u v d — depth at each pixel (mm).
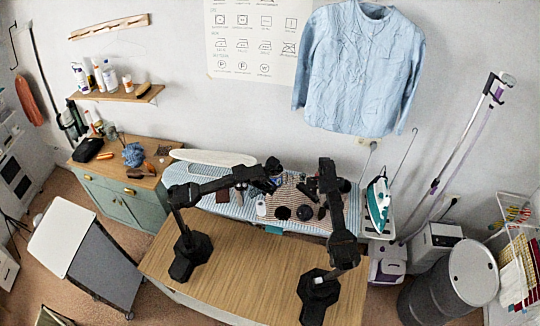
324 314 978
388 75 923
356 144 1331
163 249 1156
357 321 957
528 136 953
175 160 1519
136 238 1907
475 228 1641
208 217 1320
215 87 1257
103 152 1482
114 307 1197
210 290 1036
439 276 1187
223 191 1231
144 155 1481
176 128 1524
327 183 838
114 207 1700
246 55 1097
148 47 1125
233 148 1552
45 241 884
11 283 1146
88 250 1010
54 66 1269
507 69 773
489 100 926
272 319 963
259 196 1239
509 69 767
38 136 2003
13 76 1355
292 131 1371
